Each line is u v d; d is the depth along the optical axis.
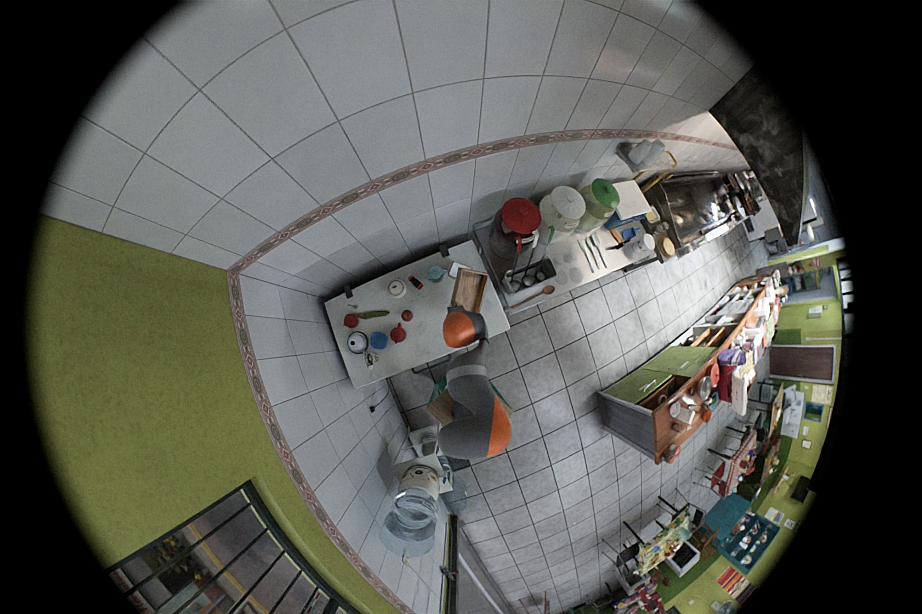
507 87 0.462
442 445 0.656
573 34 0.241
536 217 1.064
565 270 1.452
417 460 1.487
